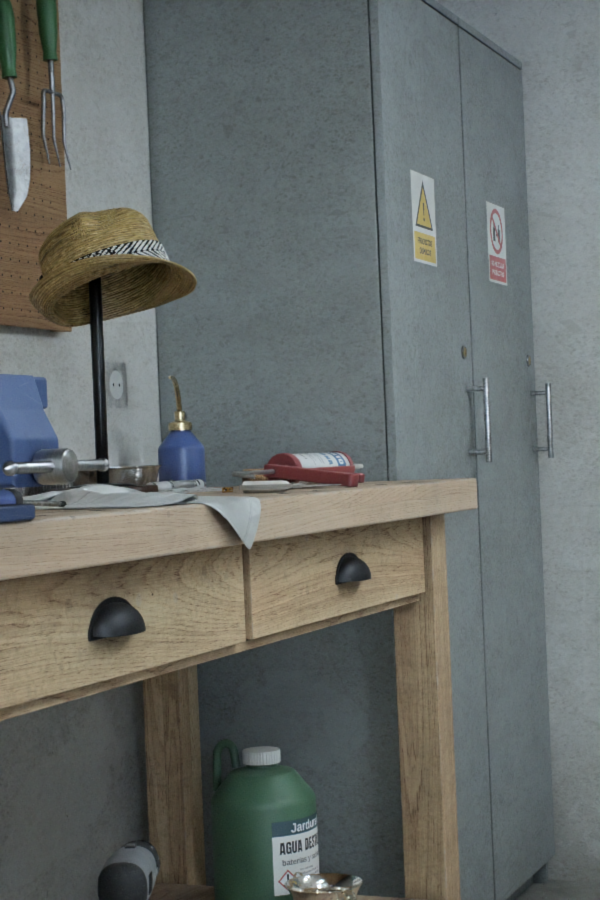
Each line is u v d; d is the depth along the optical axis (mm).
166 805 2904
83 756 2808
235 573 2070
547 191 3790
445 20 3286
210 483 3065
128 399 2997
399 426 2953
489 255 3493
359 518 2302
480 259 3436
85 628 1738
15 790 2618
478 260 3423
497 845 3384
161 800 2908
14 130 2580
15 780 2619
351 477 2421
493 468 3462
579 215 3764
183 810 2893
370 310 2946
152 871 2149
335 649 2978
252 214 3027
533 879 3786
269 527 2029
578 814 3782
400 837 2937
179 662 1956
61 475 1437
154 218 3100
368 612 2518
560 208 3780
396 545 2599
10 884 2595
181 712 2894
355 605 2432
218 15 3047
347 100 2956
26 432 1449
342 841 2978
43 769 2694
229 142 3042
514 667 3544
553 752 3802
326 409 2979
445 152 3253
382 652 2945
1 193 2607
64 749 2754
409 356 3015
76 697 1744
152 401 3079
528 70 3803
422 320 3089
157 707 2908
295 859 2643
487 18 3837
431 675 2723
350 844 2972
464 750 3214
